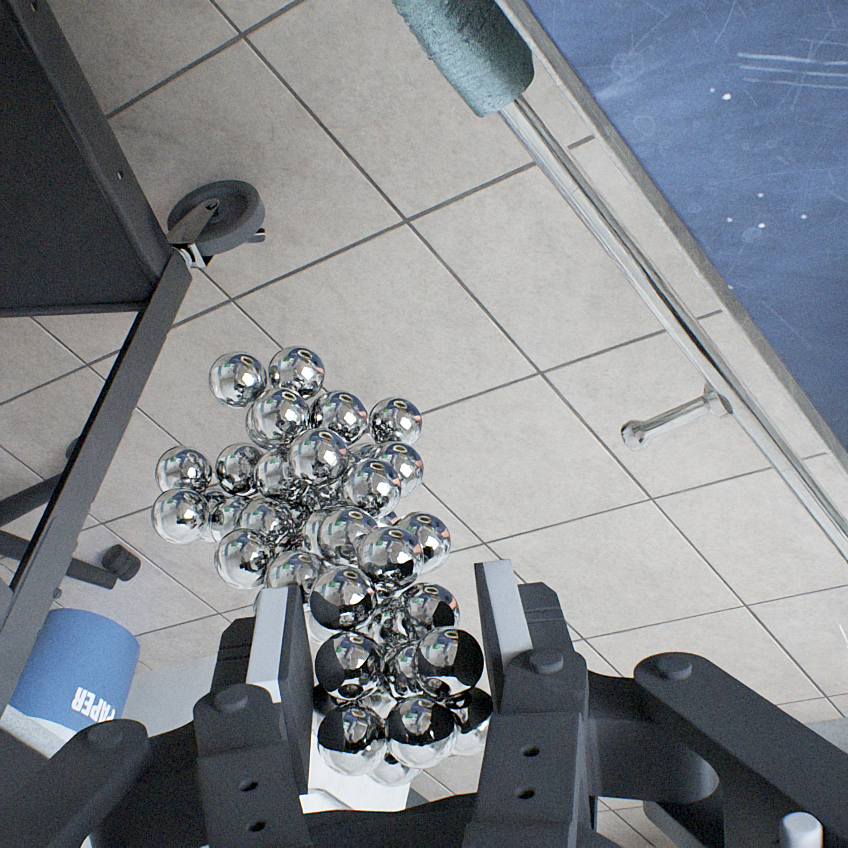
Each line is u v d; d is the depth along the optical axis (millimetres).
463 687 227
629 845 2881
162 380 1943
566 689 194
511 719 179
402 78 1452
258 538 267
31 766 1852
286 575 250
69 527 1299
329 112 1507
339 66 1456
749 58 499
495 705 219
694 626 2173
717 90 512
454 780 2799
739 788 174
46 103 1322
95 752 193
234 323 1816
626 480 1915
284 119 1527
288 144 1555
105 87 1542
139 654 2607
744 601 2091
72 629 2497
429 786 2846
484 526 2070
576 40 507
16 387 2025
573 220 1561
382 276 1692
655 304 662
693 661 197
